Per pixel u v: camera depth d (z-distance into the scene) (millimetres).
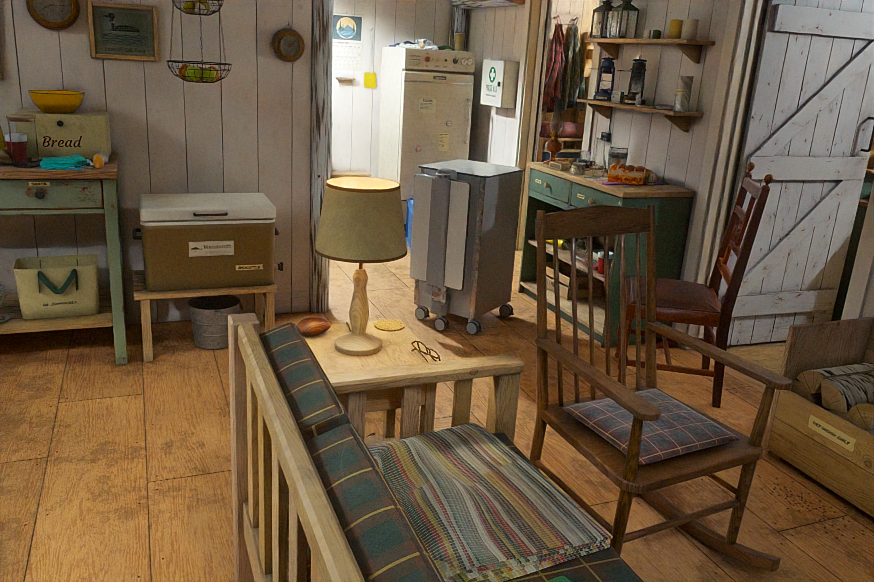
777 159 3769
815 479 2725
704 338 3681
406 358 2194
